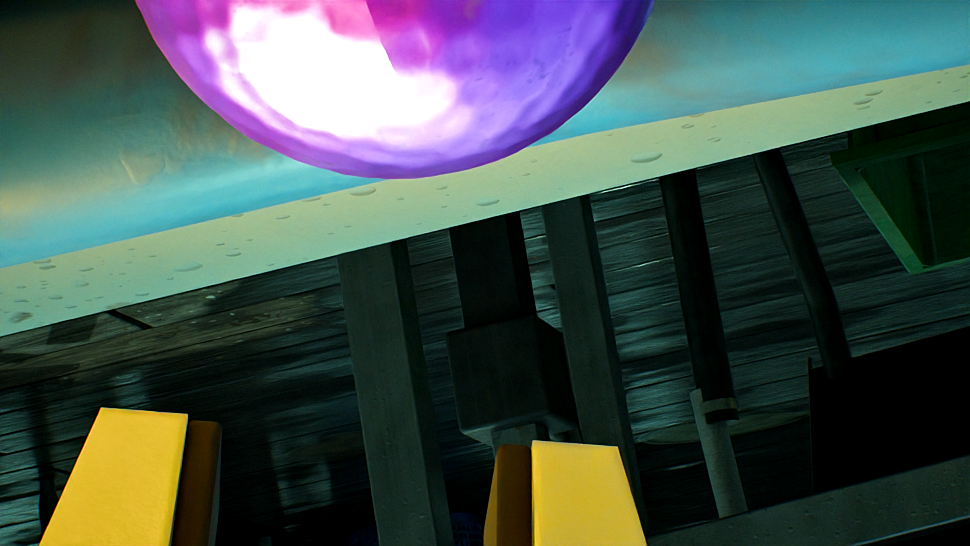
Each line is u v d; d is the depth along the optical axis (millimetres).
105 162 224
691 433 5257
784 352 4585
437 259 3542
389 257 1959
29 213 227
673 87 222
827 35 218
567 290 2722
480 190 328
